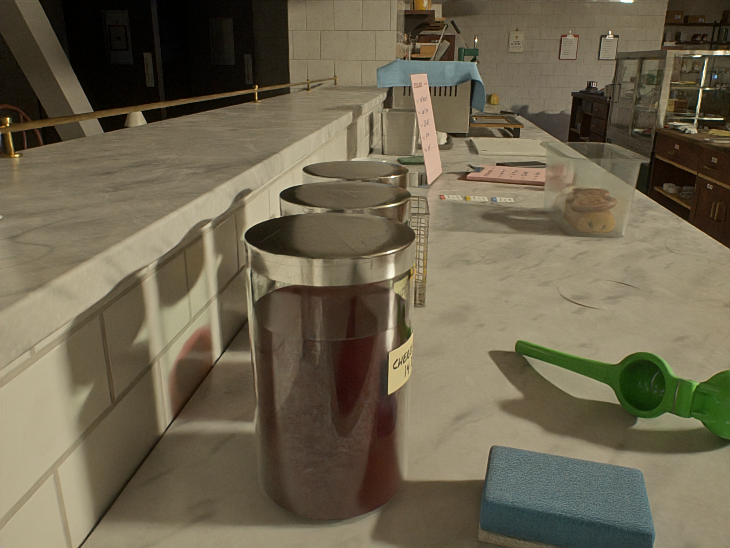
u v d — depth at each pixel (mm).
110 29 7554
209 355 650
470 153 2217
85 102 4206
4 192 582
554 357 636
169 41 12962
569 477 429
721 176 3441
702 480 482
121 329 459
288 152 902
